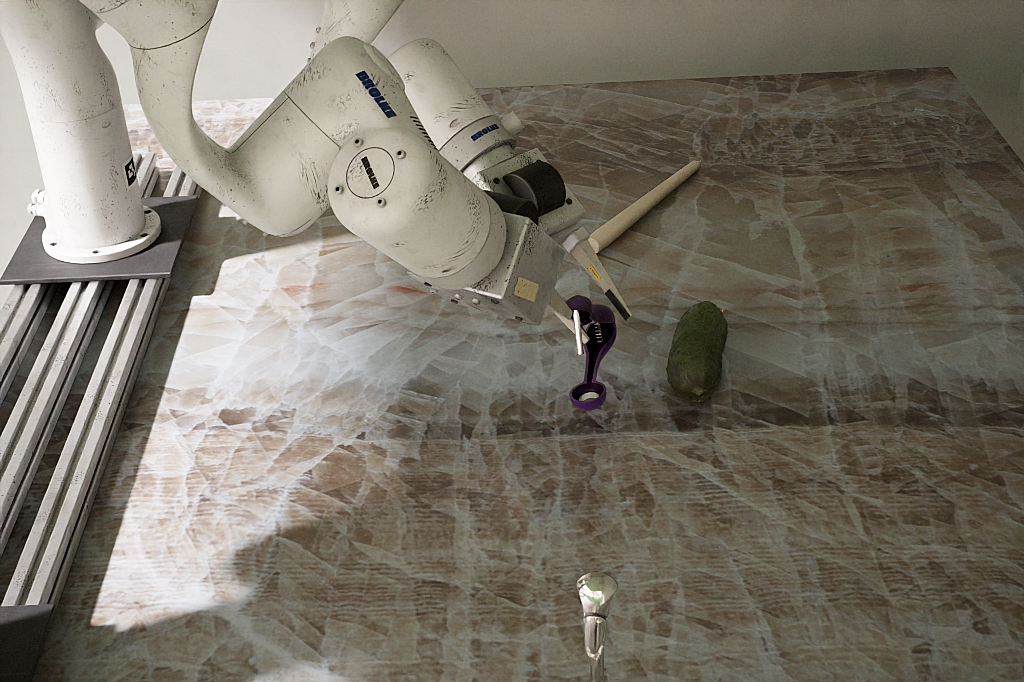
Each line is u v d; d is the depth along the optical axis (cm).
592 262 129.0
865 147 173.5
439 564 111.8
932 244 152.3
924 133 176.2
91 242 148.5
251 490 120.6
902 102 184.6
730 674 100.7
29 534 112.3
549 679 101.0
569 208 127.8
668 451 123.1
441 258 93.2
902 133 176.5
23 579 107.6
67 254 148.1
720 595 107.6
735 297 144.6
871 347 135.8
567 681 100.7
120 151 146.0
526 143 178.2
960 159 169.7
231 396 132.8
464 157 126.8
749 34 211.0
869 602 106.3
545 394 131.1
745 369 133.4
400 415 129.2
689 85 192.1
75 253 148.2
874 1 208.6
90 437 122.9
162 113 86.0
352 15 128.1
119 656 104.5
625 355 136.2
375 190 87.5
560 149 176.3
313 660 103.4
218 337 141.8
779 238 154.8
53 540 111.3
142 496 120.5
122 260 148.6
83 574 112.4
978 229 154.8
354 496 119.4
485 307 105.7
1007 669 100.1
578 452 123.4
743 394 129.9
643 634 104.4
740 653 102.4
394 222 87.3
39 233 154.5
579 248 129.6
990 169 167.1
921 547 111.3
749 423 126.1
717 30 210.5
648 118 183.3
